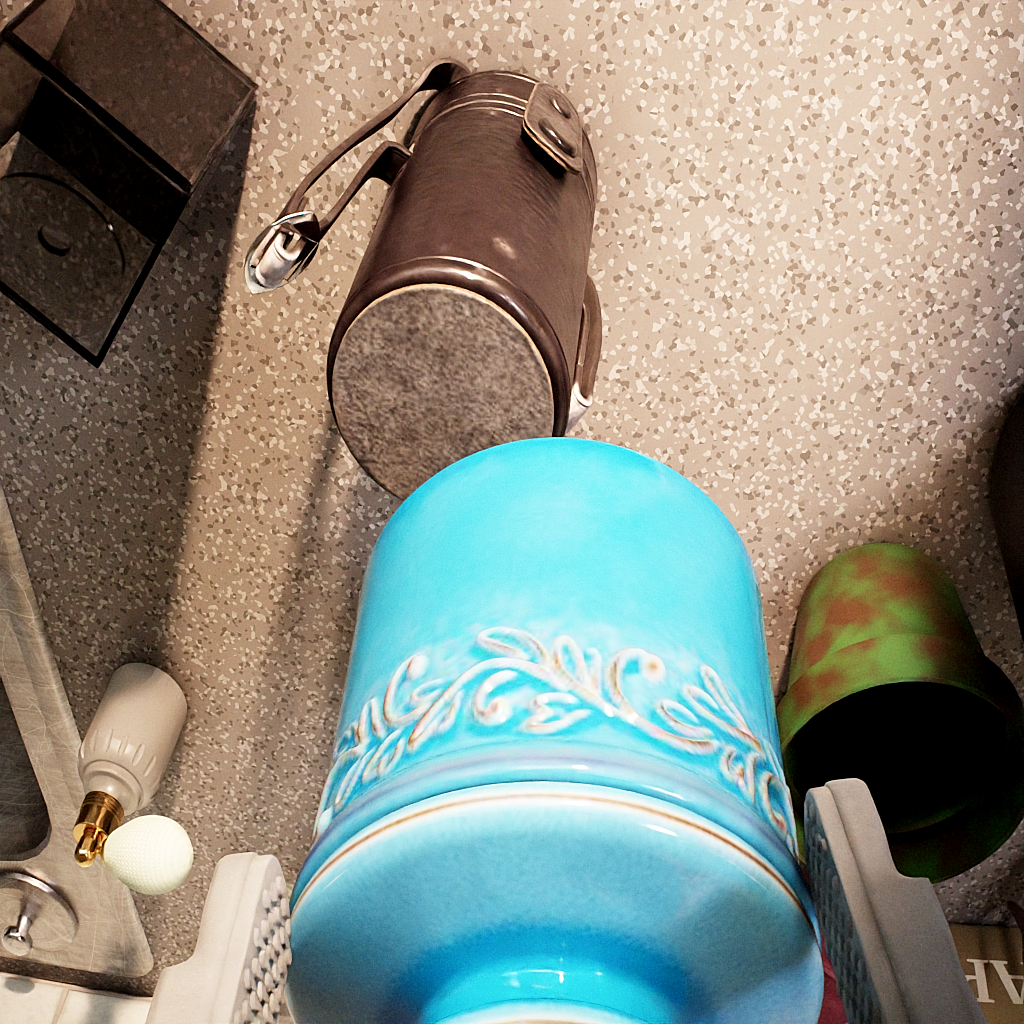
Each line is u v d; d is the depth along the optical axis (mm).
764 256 454
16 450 555
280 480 544
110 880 726
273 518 557
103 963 781
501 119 395
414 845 198
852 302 459
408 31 425
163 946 765
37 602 608
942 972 166
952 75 407
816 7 401
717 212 447
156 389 526
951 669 440
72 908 753
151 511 564
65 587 600
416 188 368
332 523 553
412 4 420
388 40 428
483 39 424
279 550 567
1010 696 449
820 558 527
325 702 619
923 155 424
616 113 432
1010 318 453
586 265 398
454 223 343
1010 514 455
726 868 198
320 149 455
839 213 441
